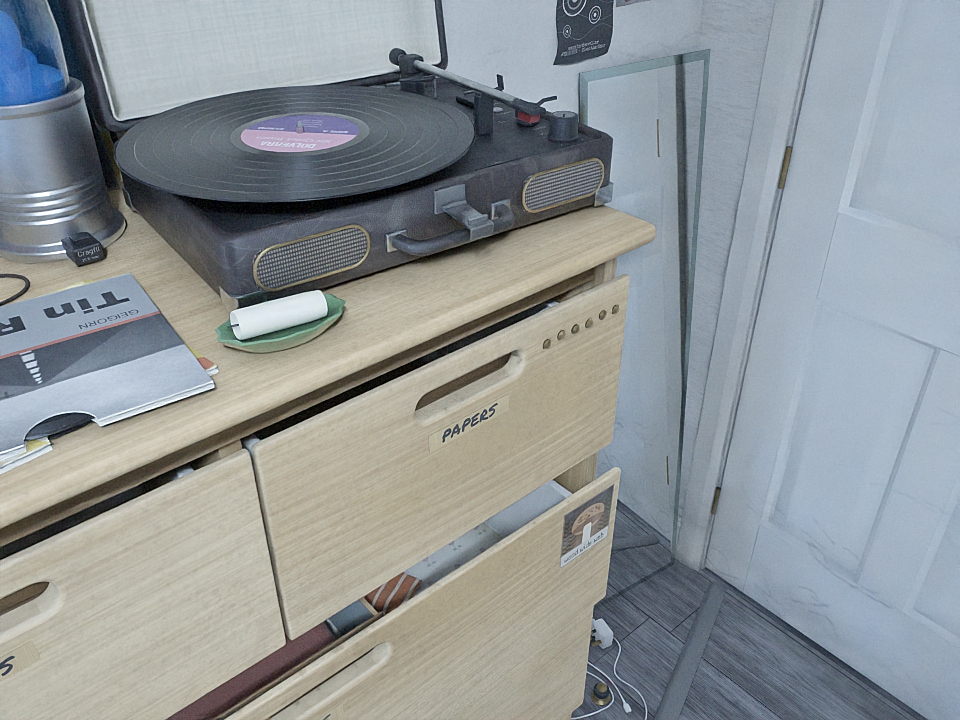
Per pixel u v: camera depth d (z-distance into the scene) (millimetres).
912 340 1435
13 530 518
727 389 1753
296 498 623
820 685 1773
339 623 942
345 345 595
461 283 673
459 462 739
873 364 1499
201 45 832
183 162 659
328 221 624
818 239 1489
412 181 691
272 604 654
